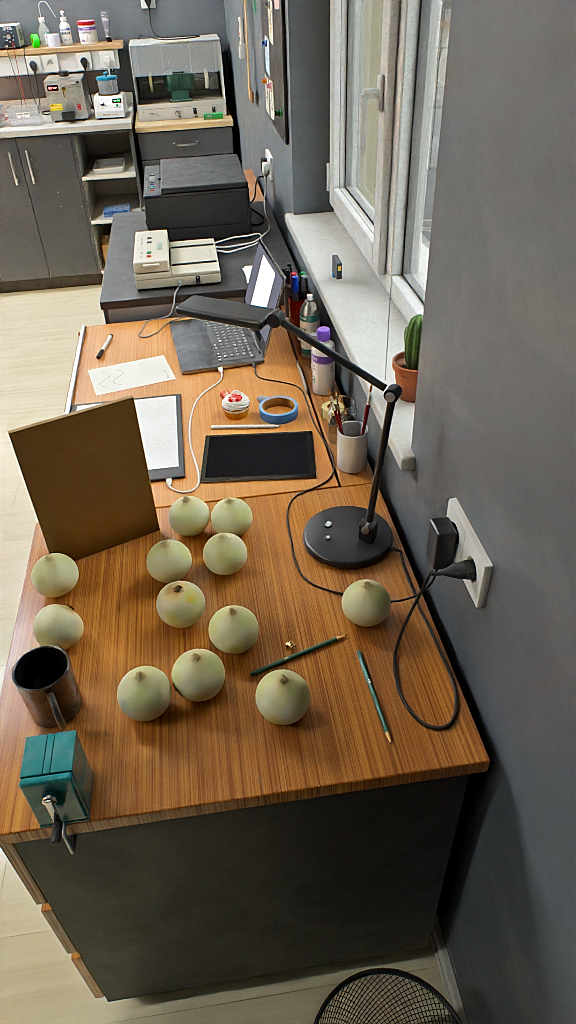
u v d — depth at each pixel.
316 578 1.254
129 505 1.306
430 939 1.485
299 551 1.311
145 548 1.335
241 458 1.541
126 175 3.998
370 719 1.026
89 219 4.116
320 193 2.301
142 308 2.143
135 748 1.005
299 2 1.972
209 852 1.044
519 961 1.013
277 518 1.388
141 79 4.133
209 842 1.025
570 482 0.699
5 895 1.590
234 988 1.430
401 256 1.728
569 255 0.651
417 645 1.128
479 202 0.837
